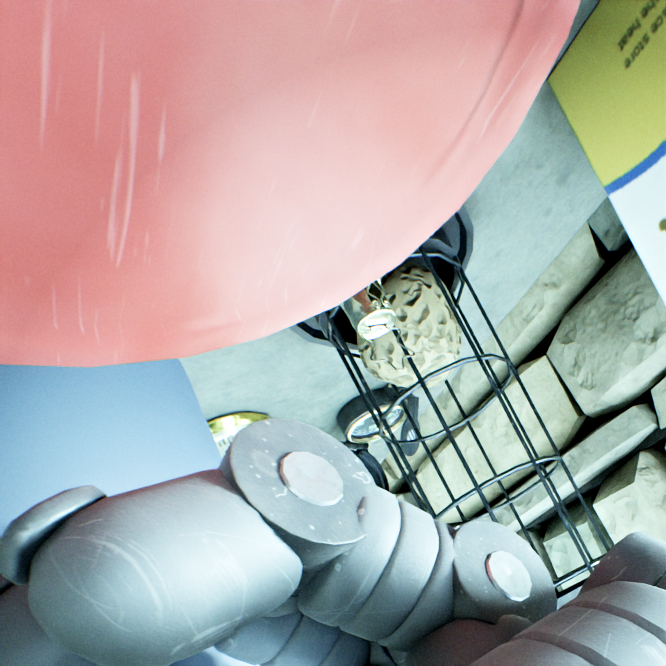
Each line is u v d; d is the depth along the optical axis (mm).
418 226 85
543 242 331
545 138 254
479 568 80
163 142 57
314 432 72
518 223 302
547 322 432
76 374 106
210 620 56
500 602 79
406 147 72
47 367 102
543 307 419
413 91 66
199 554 54
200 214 67
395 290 247
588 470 432
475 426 501
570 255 394
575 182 294
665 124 203
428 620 76
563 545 501
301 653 89
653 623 53
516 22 64
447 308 257
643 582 64
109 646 51
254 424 66
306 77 58
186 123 56
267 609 65
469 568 78
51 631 51
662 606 56
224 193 66
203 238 70
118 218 62
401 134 70
